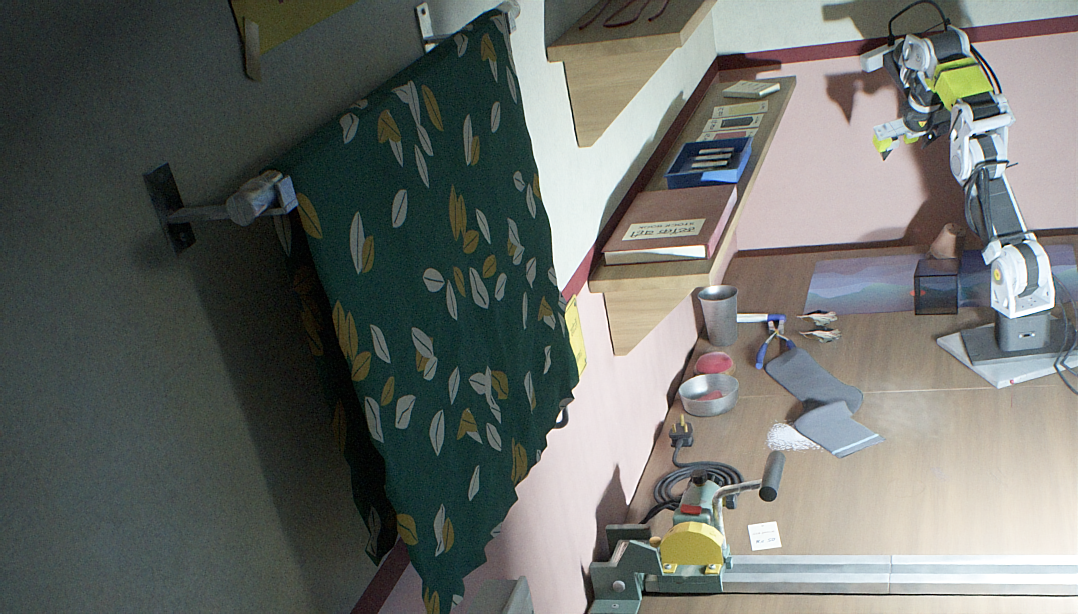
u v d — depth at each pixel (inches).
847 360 85.37
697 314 92.64
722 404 80.95
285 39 36.95
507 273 45.19
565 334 51.61
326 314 34.49
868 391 81.14
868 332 88.52
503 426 44.87
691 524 64.57
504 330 45.01
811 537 68.13
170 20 31.85
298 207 31.38
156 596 31.35
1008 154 98.73
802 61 98.23
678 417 82.34
